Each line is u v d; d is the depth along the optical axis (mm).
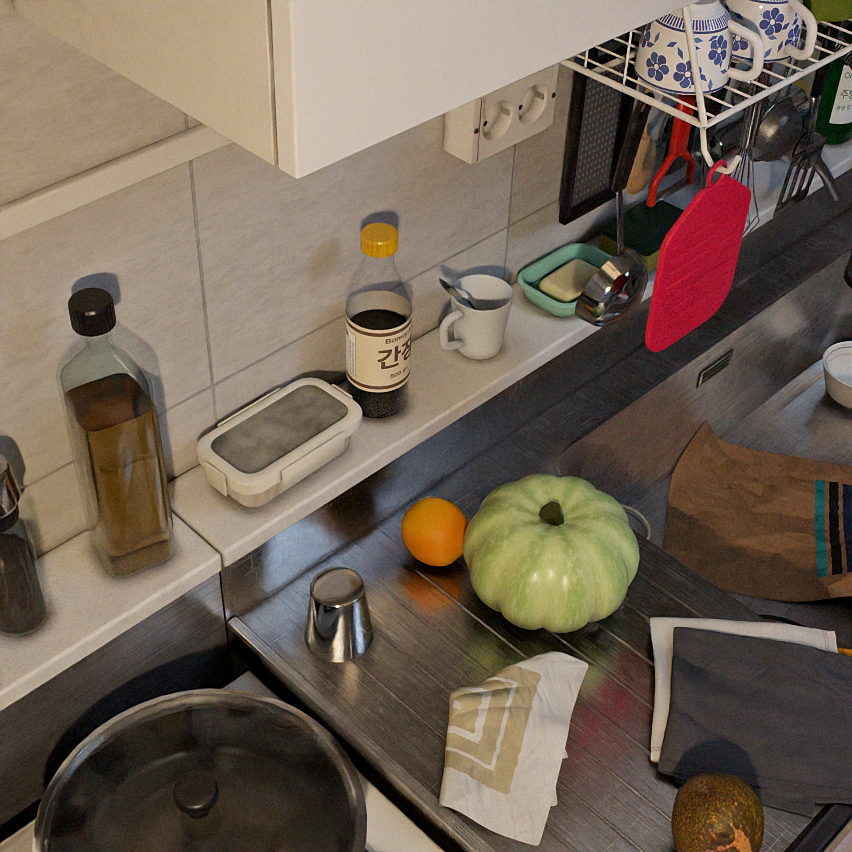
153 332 1088
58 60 886
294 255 1167
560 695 1151
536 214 1419
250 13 650
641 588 1257
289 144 681
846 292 1770
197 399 1171
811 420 1744
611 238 1474
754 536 1578
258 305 1166
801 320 1724
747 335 1616
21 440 1041
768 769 1092
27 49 864
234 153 1050
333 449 1182
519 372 1345
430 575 1261
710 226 1074
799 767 1094
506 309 1306
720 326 1580
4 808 1103
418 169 1232
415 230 1277
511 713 1122
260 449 1169
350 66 676
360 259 1238
